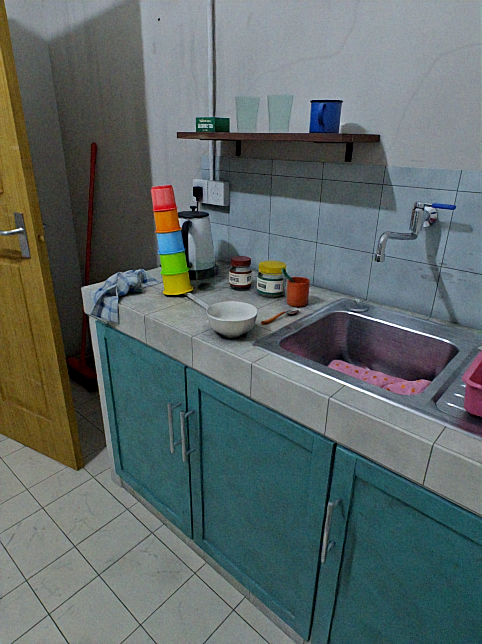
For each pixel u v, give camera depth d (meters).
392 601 0.919
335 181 1.352
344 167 1.318
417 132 1.158
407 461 0.785
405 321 1.230
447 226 1.168
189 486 1.357
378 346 1.252
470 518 0.728
